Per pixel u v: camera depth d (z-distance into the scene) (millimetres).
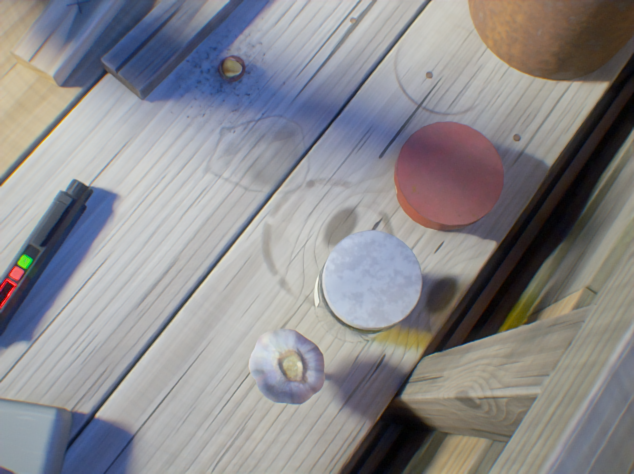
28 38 599
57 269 576
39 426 508
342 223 604
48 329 564
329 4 653
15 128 601
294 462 555
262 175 608
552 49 602
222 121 617
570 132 641
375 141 625
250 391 565
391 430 795
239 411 561
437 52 650
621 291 259
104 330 567
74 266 577
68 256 579
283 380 502
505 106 643
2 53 616
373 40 648
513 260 801
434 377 479
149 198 596
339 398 569
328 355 577
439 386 443
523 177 627
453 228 580
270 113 623
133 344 566
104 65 607
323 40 644
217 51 633
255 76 630
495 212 617
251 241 594
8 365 555
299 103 627
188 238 590
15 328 562
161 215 593
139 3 638
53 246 563
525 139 636
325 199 608
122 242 585
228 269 587
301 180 611
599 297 457
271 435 558
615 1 525
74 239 583
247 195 603
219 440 554
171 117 615
